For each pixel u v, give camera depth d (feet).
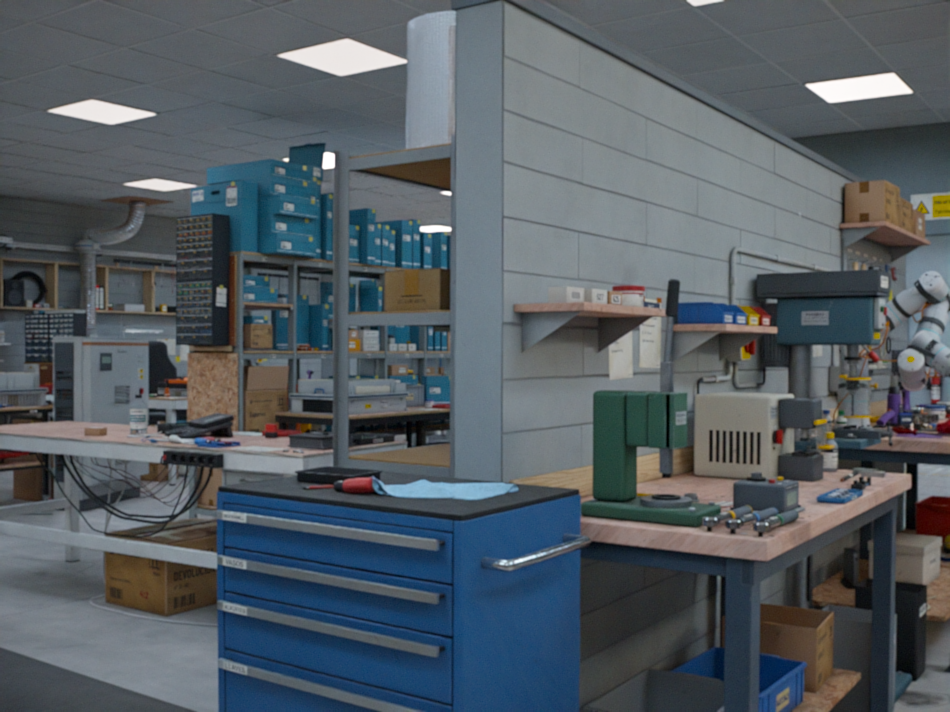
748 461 10.287
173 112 24.695
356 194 37.918
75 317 35.773
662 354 10.614
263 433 16.639
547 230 8.697
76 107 23.992
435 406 25.943
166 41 18.965
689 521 7.521
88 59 20.048
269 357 23.995
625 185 9.893
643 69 10.162
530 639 6.901
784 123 25.692
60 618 15.352
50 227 39.704
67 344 25.625
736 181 12.336
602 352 9.526
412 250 28.320
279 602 7.191
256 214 23.615
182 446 14.776
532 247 8.499
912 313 13.890
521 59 8.340
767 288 12.614
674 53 19.703
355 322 9.246
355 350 26.545
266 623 7.225
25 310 38.867
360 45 19.204
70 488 19.416
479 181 8.273
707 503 8.727
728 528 7.225
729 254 12.158
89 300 39.673
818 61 20.118
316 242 25.023
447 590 6.314
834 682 10.497
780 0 16.615
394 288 9.423
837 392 15.928
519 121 8.325
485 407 8.252
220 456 14.318
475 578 6.361
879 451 13.385
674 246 10.848
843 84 21.738
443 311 8.703
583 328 9.243
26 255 38.885
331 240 25.603
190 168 32.438
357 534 6.591
